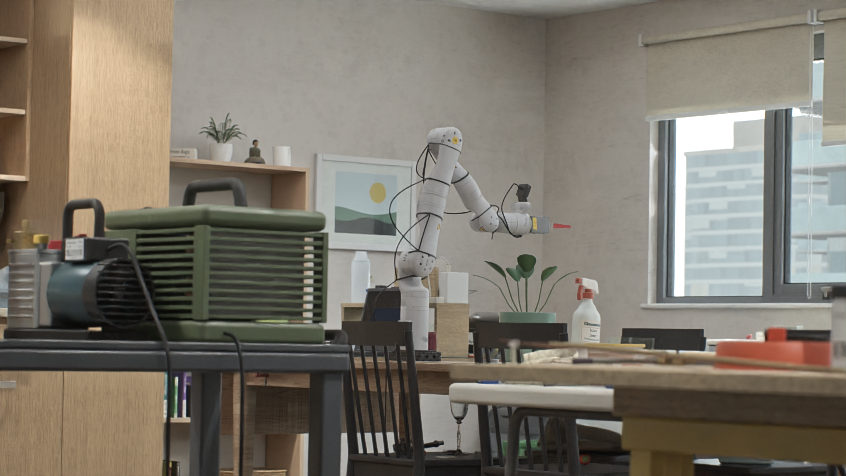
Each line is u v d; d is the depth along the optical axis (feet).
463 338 24.621
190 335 11.694
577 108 36.349
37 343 10.943
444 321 24.458
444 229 35.608
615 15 35.706
